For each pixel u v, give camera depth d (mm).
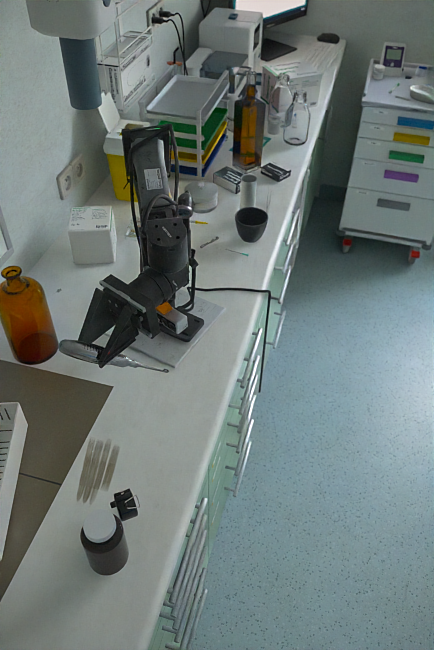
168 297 880
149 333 853
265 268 1437
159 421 1094
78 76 1069
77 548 913
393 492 1954
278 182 1740
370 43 2673
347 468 2019
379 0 2541
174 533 933
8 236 1272
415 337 2496
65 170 1468
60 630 825
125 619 837
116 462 1027
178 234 824
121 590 867
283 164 1821
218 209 1627
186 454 1042
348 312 2605
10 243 1285
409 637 1624
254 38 2145
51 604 850
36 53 1252
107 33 1557
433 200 2556
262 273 1422
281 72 2055
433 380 2320
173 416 1103
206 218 1593
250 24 2099
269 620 1651
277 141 1934
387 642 1614
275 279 1903
